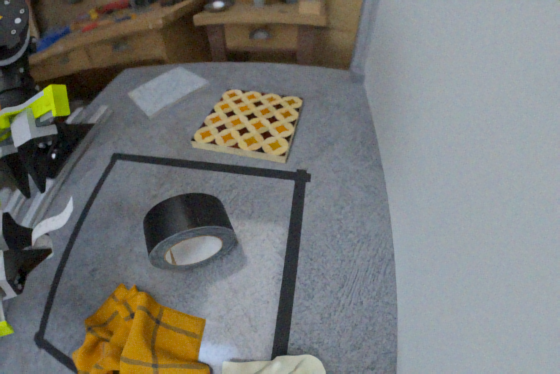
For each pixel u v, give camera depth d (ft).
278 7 2.622
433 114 0.844
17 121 0.437
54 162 1.249
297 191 1.326
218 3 2.626
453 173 0.691
